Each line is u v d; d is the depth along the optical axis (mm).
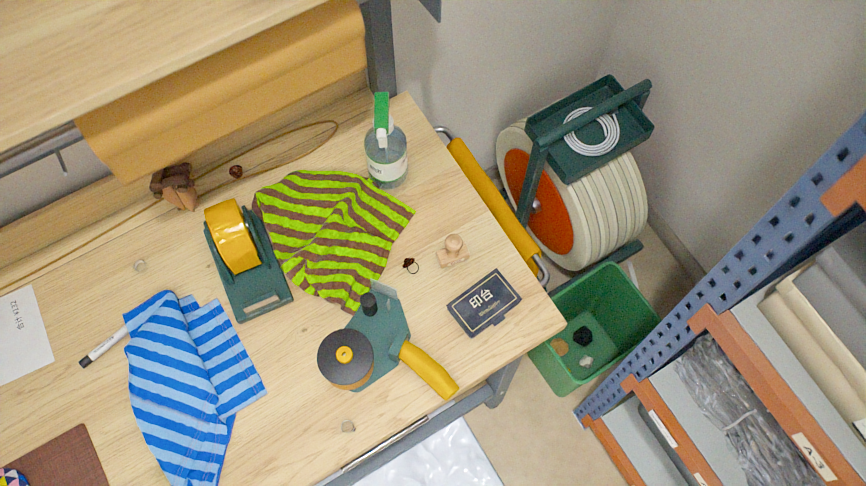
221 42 773
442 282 1257
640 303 1792
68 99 736
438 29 1454
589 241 1733
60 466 1133
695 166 1840
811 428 986
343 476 1703
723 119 1656
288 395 1180
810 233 787
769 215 834
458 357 1206
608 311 1967
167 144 913
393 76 1354
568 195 1695
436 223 1301
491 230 1296
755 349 1029
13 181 1161
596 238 1740
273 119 1337
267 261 1229
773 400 1020
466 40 1542
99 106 834
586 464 1911
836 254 843
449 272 1264
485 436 1938
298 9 796
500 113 1911
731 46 1520
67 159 1187
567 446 1929
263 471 1134
